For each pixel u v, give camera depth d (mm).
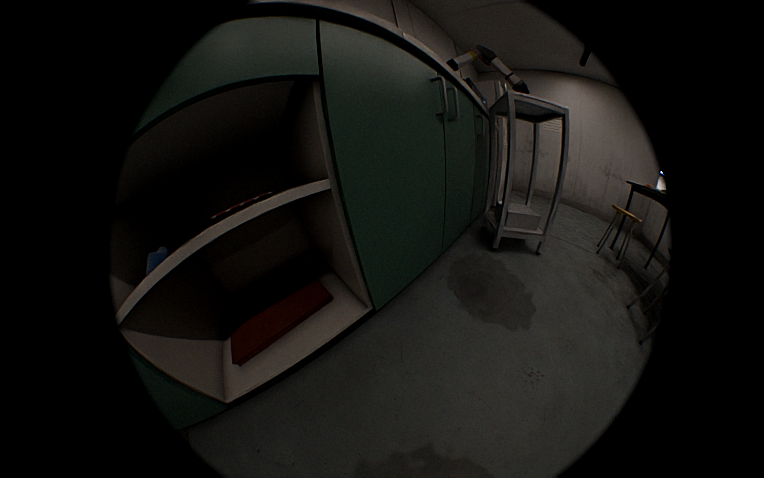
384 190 301
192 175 184
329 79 131
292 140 308
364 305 437
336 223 296
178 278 172
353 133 206
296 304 412
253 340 284
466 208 720
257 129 221
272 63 64
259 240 547
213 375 141
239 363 224
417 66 208
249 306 399
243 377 201
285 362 272
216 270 404
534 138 533
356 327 500
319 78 129
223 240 411
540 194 1938
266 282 571
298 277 532
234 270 477
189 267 246
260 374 225
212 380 126
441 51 735
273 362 265
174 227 186
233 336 279
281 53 60
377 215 312
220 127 118
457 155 481
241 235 474
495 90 706
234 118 125
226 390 144
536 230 656
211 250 372
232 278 474
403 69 194
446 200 518
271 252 607
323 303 438
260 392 247
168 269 62
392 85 202
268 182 496
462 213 693
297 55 76
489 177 816
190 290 217
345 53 113
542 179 1779
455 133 425
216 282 409
